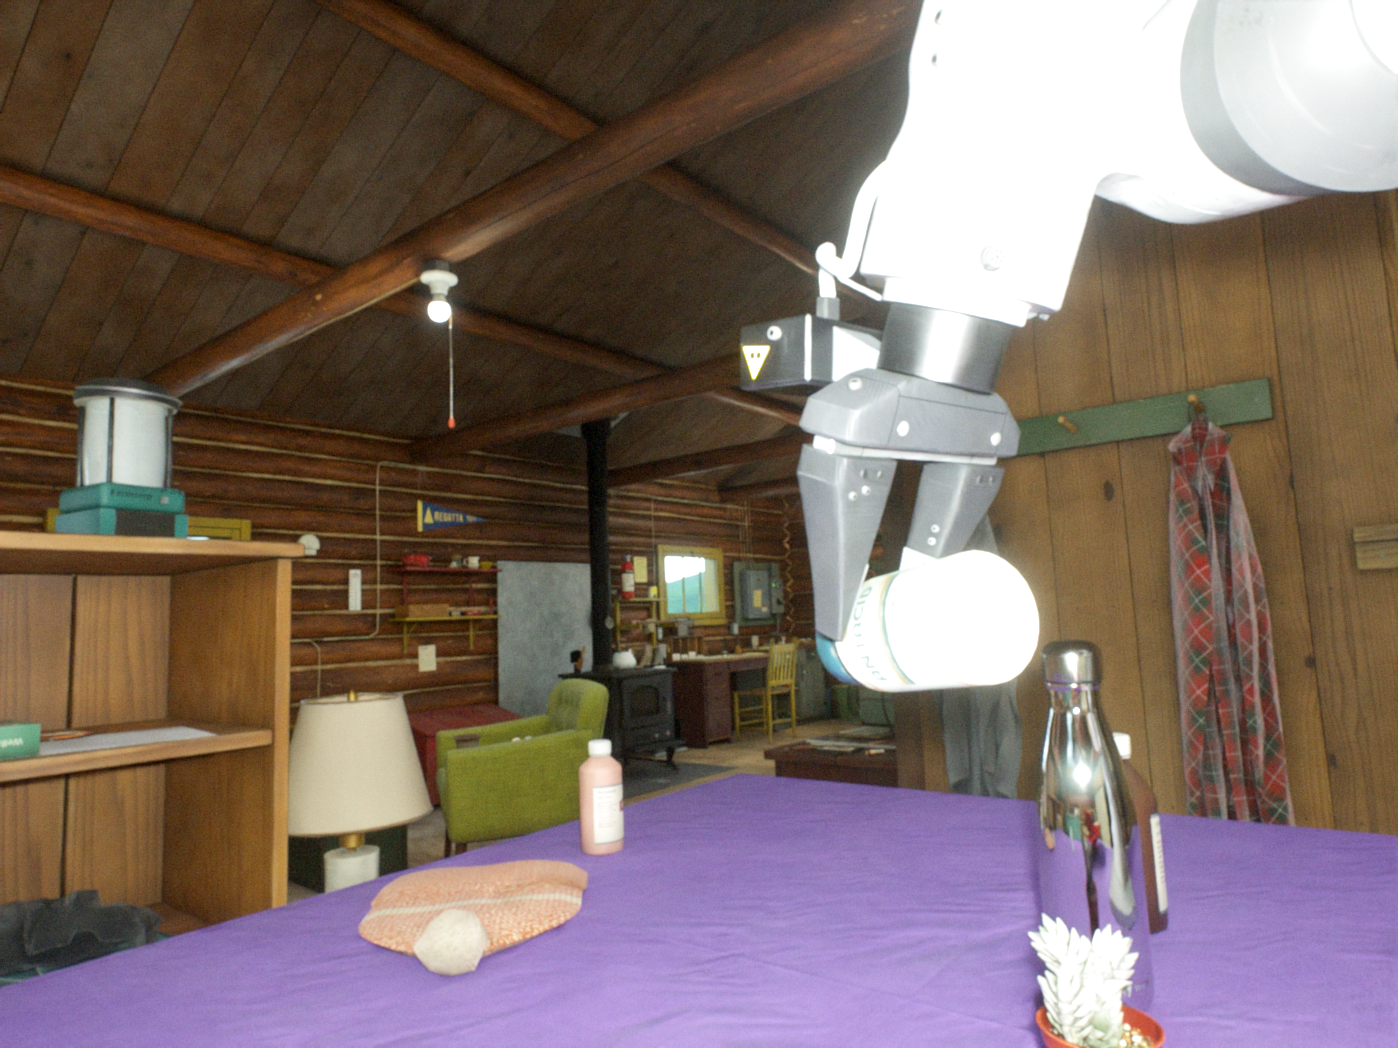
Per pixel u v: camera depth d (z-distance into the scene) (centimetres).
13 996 70.9
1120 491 187.4
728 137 468.2
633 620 738.6
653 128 212.4
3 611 113.2
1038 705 195.4
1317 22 24.4
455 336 528.6
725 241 544.8
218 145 364.4
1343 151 25.9
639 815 127.0
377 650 565.7
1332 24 24.1
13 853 111.5
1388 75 24.0
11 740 87.7
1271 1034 56.3
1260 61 25.7
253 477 518.2
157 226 374.2
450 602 615.5
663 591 791.2
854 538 36.8
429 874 91.6
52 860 114.6
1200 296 180.1
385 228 435.8
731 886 91.8
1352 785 159.4
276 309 334.8
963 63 33.3
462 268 480.3
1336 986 62.7
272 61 342.1
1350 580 161.4
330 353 500.8
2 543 85.8
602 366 589.4
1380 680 157.8
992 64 32.7
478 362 559.5
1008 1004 62.1
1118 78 33.4
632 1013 63.1
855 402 34.5
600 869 100.2
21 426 429.3
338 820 113.6
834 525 36.1
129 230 367.6
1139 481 185.2
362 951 77.6
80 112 332.0
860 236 38.9
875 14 174.8
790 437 629.5
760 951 73.8
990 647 34.5
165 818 124.6
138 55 321.9
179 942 81.9
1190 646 165.2
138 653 124.9
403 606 570.1
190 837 119.0
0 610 113.0
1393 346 159.6
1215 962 67.7
